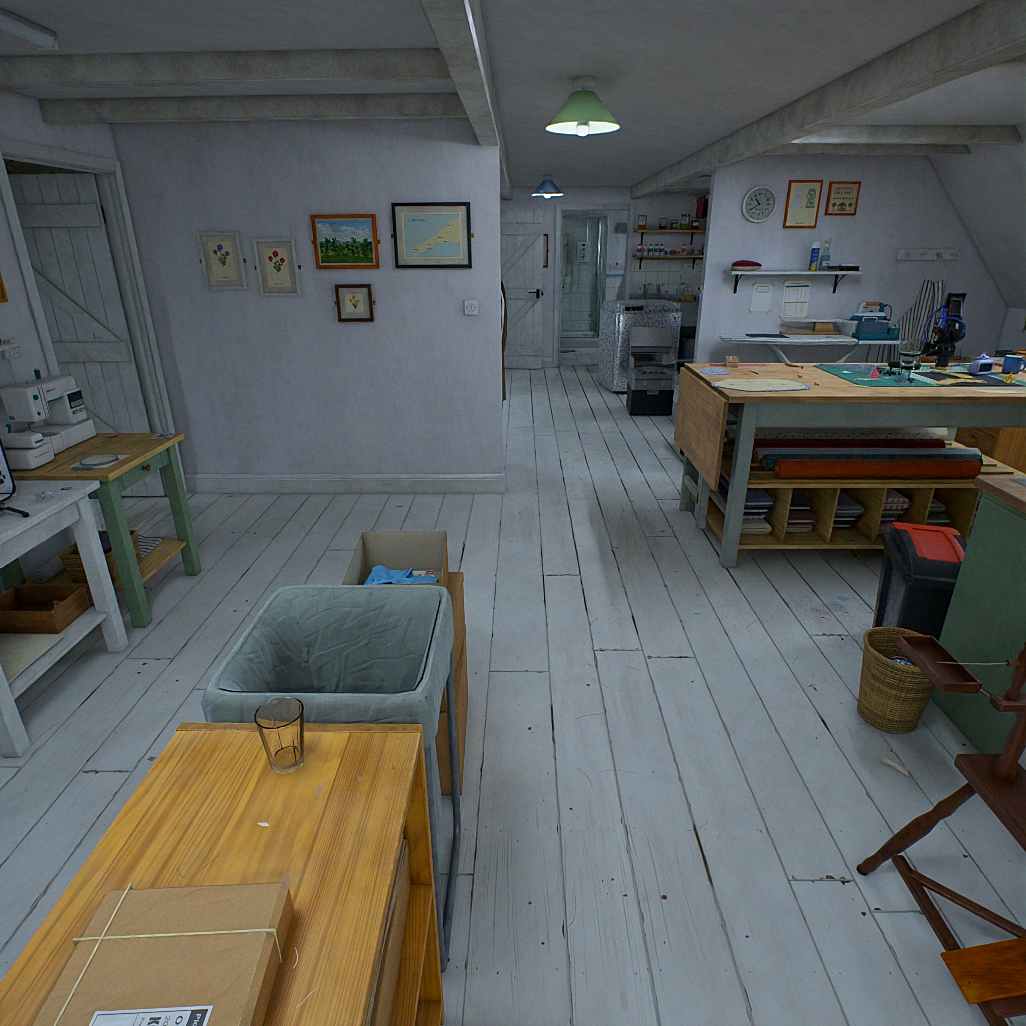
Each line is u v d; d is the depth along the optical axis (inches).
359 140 142.27
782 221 195.62
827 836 72.36
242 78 93.31
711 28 83.66
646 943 61.42
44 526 89.21
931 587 92.06
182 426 168.02
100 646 107.58
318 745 41.46
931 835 72.30
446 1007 56.25
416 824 45.77
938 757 83.31
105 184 143.02
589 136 168.42
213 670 101.40
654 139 173.57
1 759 83.73
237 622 114.32
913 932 62.03
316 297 155.21
